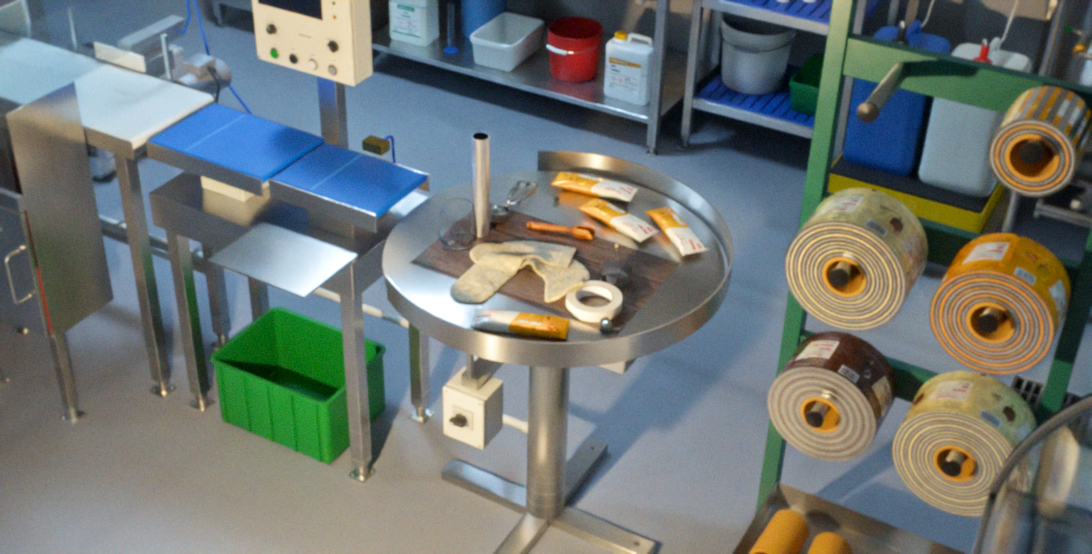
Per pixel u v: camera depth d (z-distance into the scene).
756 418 3.771
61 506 3.430
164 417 3.731
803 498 3.200
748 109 4.905
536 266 2.934
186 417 3.732
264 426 3.625
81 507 3.428
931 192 4.333
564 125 5.246
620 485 3.531
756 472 3.583
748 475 3.572
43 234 3.386
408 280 2.910
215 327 3.972
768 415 3.783
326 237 3.228
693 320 2.761
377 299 4.229
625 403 3.817
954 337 2.589
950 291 2.547
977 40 4.862
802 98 4.843
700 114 5.346
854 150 4.450
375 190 3.167
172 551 3.305
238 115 3.474
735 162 5.019
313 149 3.355
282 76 5.572
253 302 3.872
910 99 4.265
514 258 2.945
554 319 2.757
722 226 3.050
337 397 3.498
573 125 5.248
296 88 5.480
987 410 2.682
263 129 3.411
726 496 3.503
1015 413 2.712
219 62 3.734
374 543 3.340
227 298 4.219
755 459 3.626
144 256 3.564
